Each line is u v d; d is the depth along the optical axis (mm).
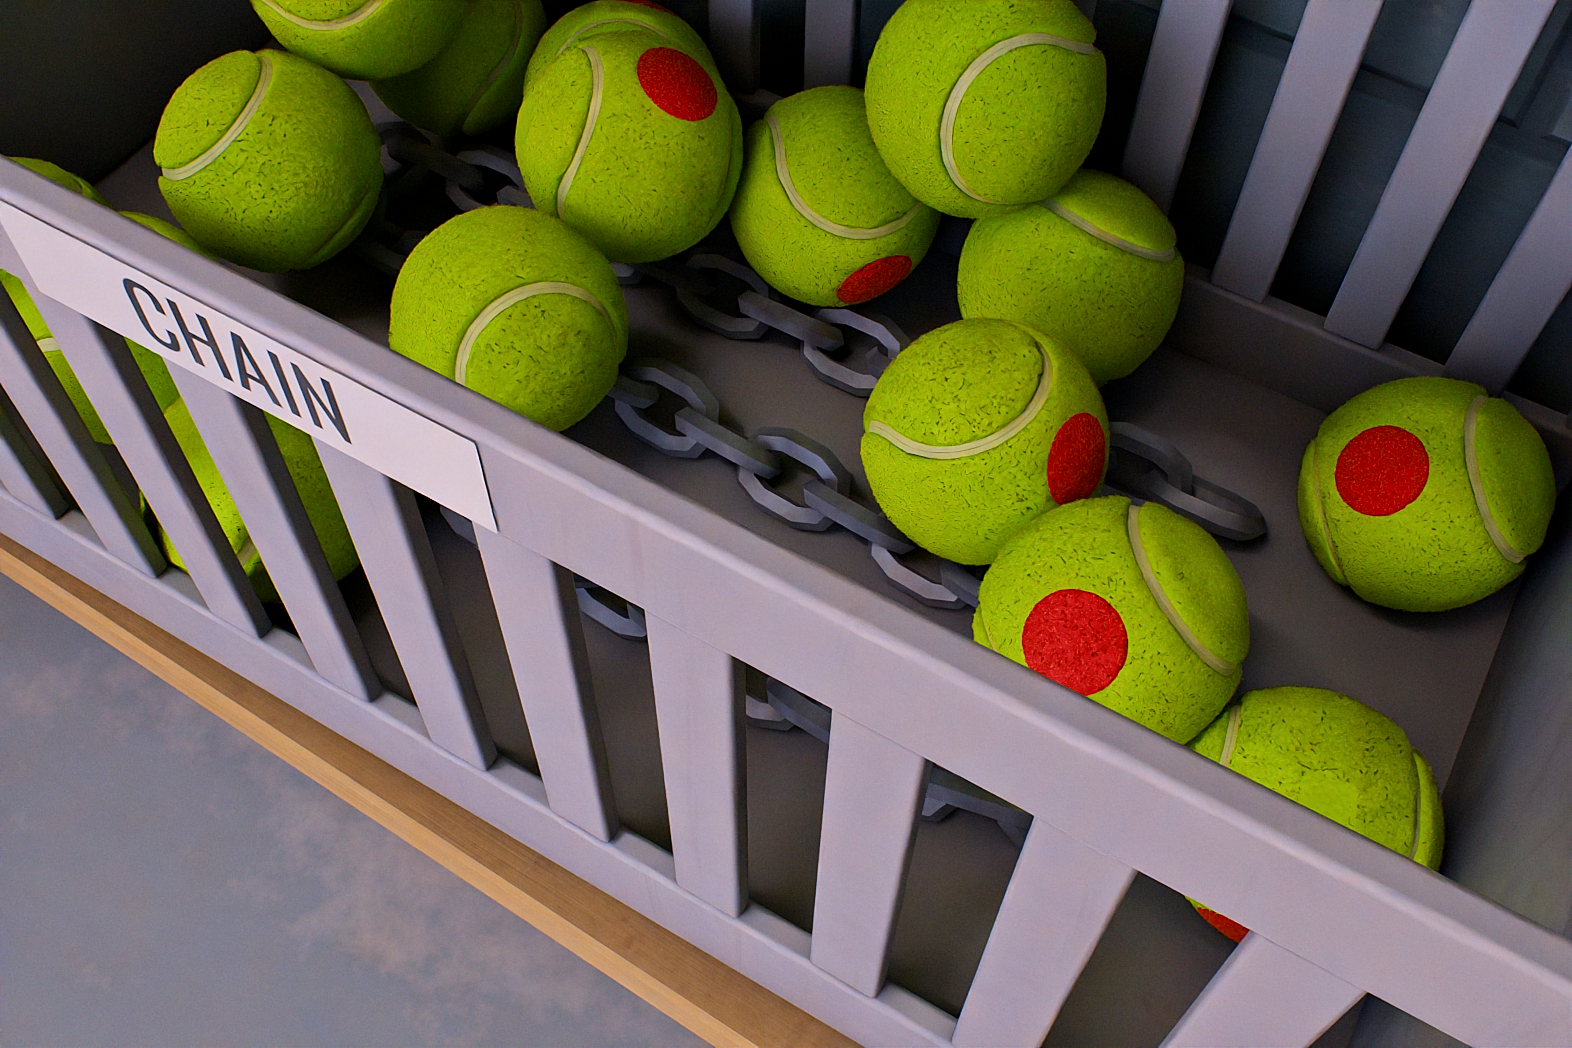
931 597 444
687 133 427
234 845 541
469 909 529
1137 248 435
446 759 390
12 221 279
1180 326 499
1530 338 433
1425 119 401
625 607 450
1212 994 255
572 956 520
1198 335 498
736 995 394
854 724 251
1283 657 443
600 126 421
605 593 452
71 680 577
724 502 471
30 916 526
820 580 229
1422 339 492
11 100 498
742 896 355
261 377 271
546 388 415
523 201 513
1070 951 273
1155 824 220
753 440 462
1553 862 282
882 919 311
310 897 531
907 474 394
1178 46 424
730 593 238
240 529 401
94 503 391
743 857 337
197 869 536
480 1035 505
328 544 414
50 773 556
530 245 411
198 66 563
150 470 347
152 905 529
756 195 453
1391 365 466
